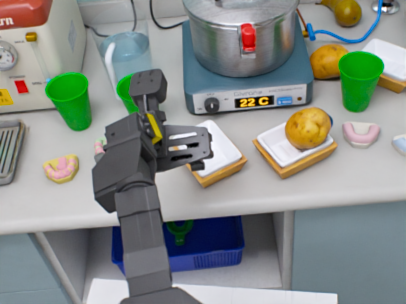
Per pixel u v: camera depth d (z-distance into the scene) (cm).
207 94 110.2
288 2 102.7
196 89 110.3
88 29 139.4
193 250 139.0
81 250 136.2
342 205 100.5
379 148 105.6
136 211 58.4
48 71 111.6
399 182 99.9
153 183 61.6
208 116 115.3
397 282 127.4
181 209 100.6
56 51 109.2
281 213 114.9
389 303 135.1
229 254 129.9
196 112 113.7
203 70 113.6
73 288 127.2
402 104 112.7
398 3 133.9
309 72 110.7
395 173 101.4
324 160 104.8
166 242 141.2
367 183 100.4
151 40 134.2
